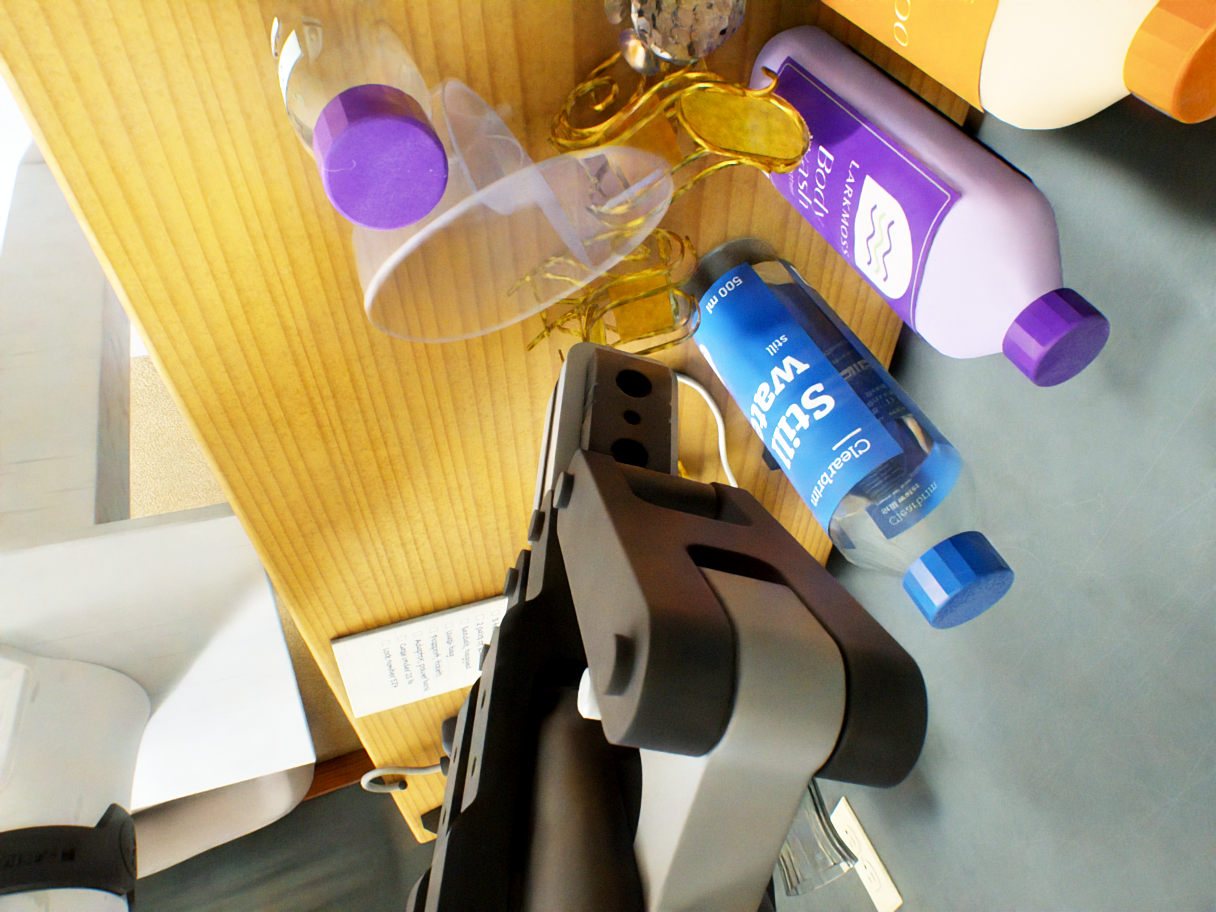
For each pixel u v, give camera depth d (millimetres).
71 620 511
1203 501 384
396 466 466
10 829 464
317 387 408
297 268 360
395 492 480
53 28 266
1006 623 551
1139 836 483
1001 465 513
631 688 65
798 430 365
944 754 672
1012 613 542
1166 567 415
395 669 602
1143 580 431
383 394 426
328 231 353
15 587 476
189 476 1382
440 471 481
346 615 545
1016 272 271
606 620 77
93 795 505
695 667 63
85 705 529
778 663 65
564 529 110
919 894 783
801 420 364
